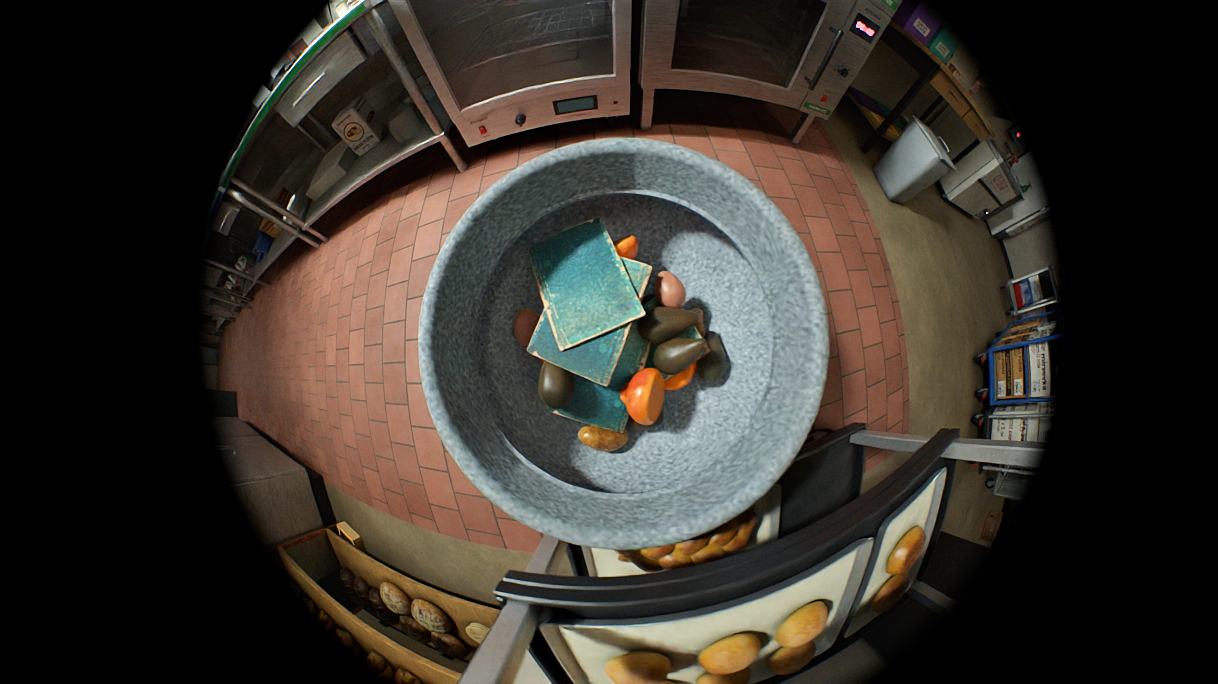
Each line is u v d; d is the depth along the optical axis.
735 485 0.340
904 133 0.645
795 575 0.196
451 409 0.348
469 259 0.418
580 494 0.395
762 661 0.143
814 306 0.369
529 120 0.785
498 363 0.562
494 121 0.738
